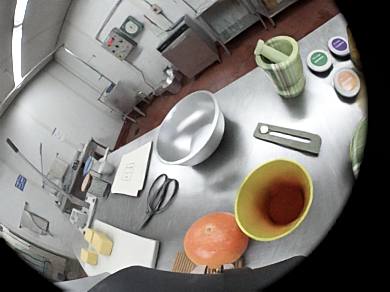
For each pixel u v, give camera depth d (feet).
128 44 8.672
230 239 0.423
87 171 2.672
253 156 0.830
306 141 0.559
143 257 0.828
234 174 0.868
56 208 6.612
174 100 8.962
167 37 6.606
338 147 0.362
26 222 4.424
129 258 0.900
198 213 0.879
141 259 0.822
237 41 6.953
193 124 1.441
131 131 11.849
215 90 6.352
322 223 0.235
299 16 3.711
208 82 7.139
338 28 0.439
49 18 6.106
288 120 0.734
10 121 6.571
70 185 6.694
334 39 0.468
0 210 3.458
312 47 0.710
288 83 0.695
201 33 6.929
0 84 4.772
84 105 11.505
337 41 0.441
